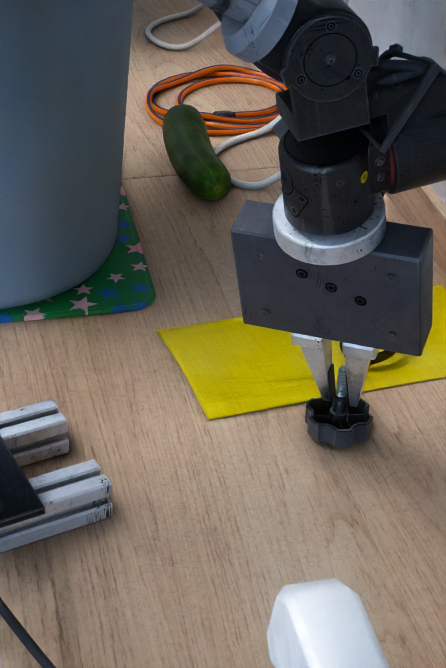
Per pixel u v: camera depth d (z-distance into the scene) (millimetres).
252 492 873
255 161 1324
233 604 782
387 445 920
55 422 886
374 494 873
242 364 1000
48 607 777
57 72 943
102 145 1025
